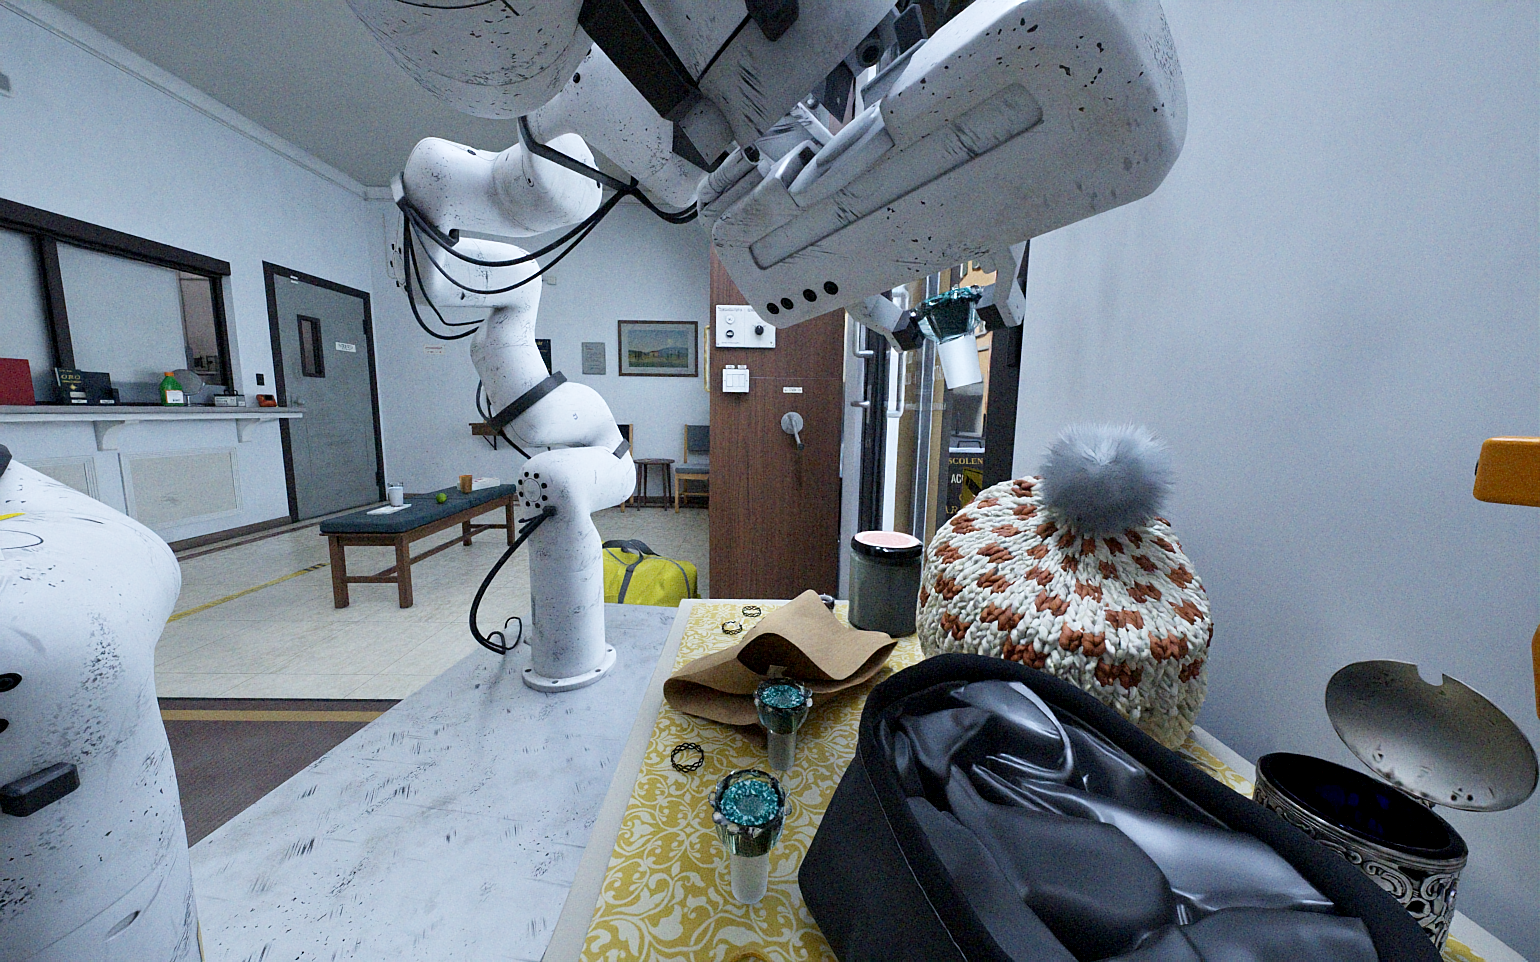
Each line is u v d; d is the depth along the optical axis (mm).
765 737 306
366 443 4821
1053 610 292
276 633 2104
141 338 3168
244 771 1307
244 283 3650
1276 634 313
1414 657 247
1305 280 299
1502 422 219
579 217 505
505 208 516
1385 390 260
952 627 332
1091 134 148
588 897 217
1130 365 437
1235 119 344
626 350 4946
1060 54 133
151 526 3096
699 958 193
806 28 151
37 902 184
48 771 180
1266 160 322
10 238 2607
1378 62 265
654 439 5070
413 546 3433
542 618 621
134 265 3128
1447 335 237
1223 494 349
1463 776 189
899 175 188
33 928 183
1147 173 149
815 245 231
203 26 2718
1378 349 263
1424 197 246
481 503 3015
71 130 2720
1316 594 291
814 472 1814
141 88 3026
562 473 593
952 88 147
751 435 1795
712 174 245
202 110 3346
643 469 5107
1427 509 243
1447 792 191
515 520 4263
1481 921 224
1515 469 109
